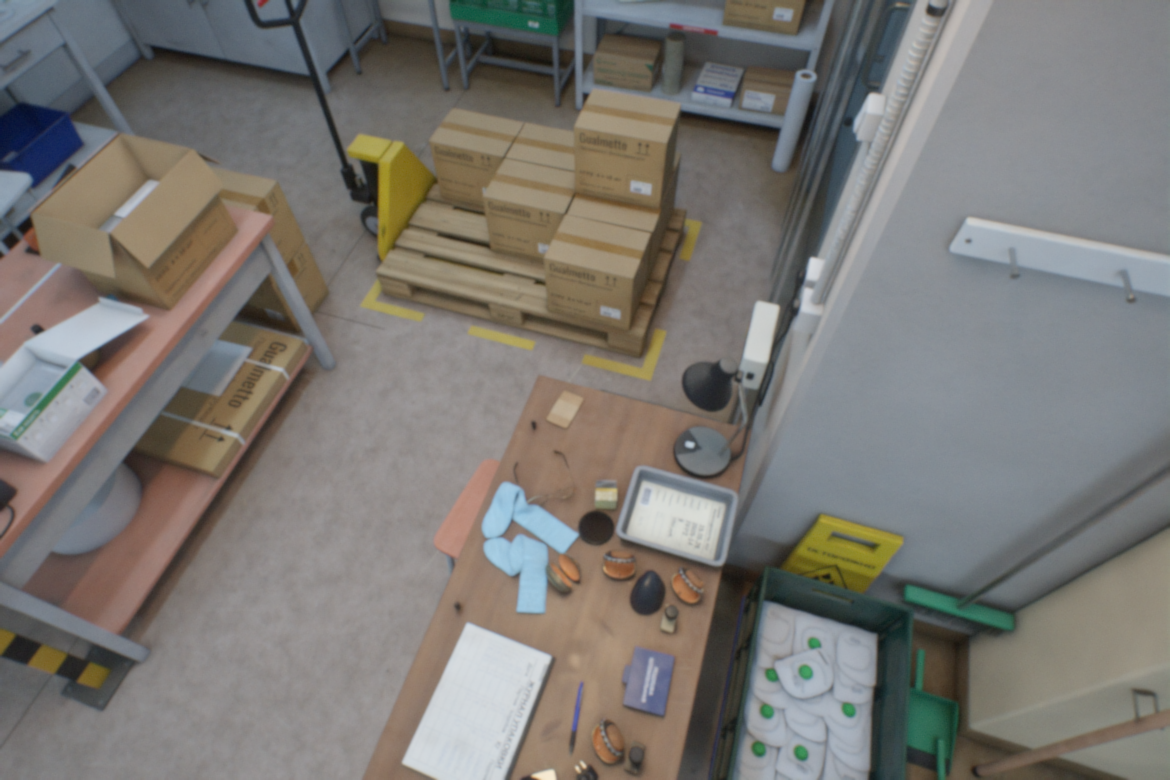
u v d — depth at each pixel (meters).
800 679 1.873
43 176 3.230
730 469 1.743
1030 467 1.408
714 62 3.818
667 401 2.754
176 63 4.146
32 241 2.085
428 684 1.463
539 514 1.668
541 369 2.848
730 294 3.071
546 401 1.864
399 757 1.386
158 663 2.208
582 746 1.394
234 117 3.838
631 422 1.824
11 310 1.995
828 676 1.885
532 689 1.447
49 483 1.682
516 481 1.730
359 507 2.507
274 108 3.883
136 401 1.930
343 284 3.125
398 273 2.963
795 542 2.010
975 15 0.839
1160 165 0.862
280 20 2.455
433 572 2.368
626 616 1.539
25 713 2.127
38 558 1.755
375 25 4.095
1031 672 1.761
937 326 1.184
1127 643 1.442
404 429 2.692
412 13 4.157
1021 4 0.771
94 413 1.795
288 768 2.037
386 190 2.928
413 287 3.035
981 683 1.998
